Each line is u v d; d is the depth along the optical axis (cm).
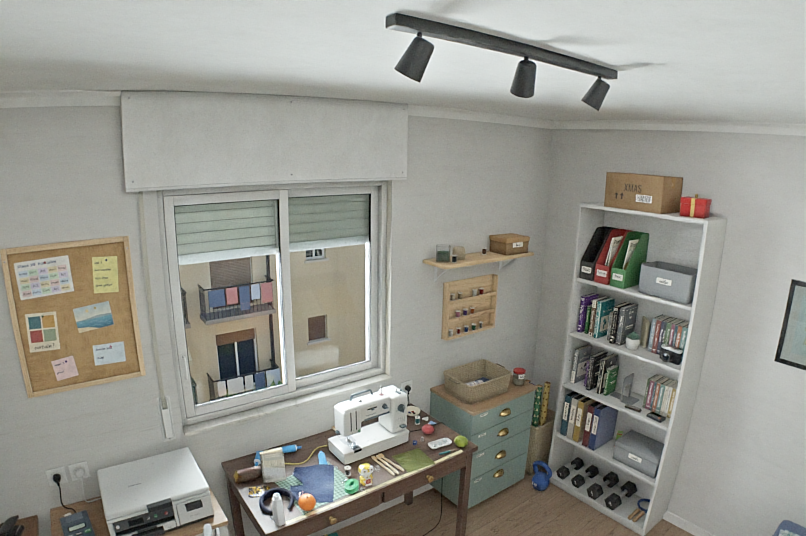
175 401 217.5
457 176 290.5
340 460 241.8
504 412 298.9
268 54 124.1
